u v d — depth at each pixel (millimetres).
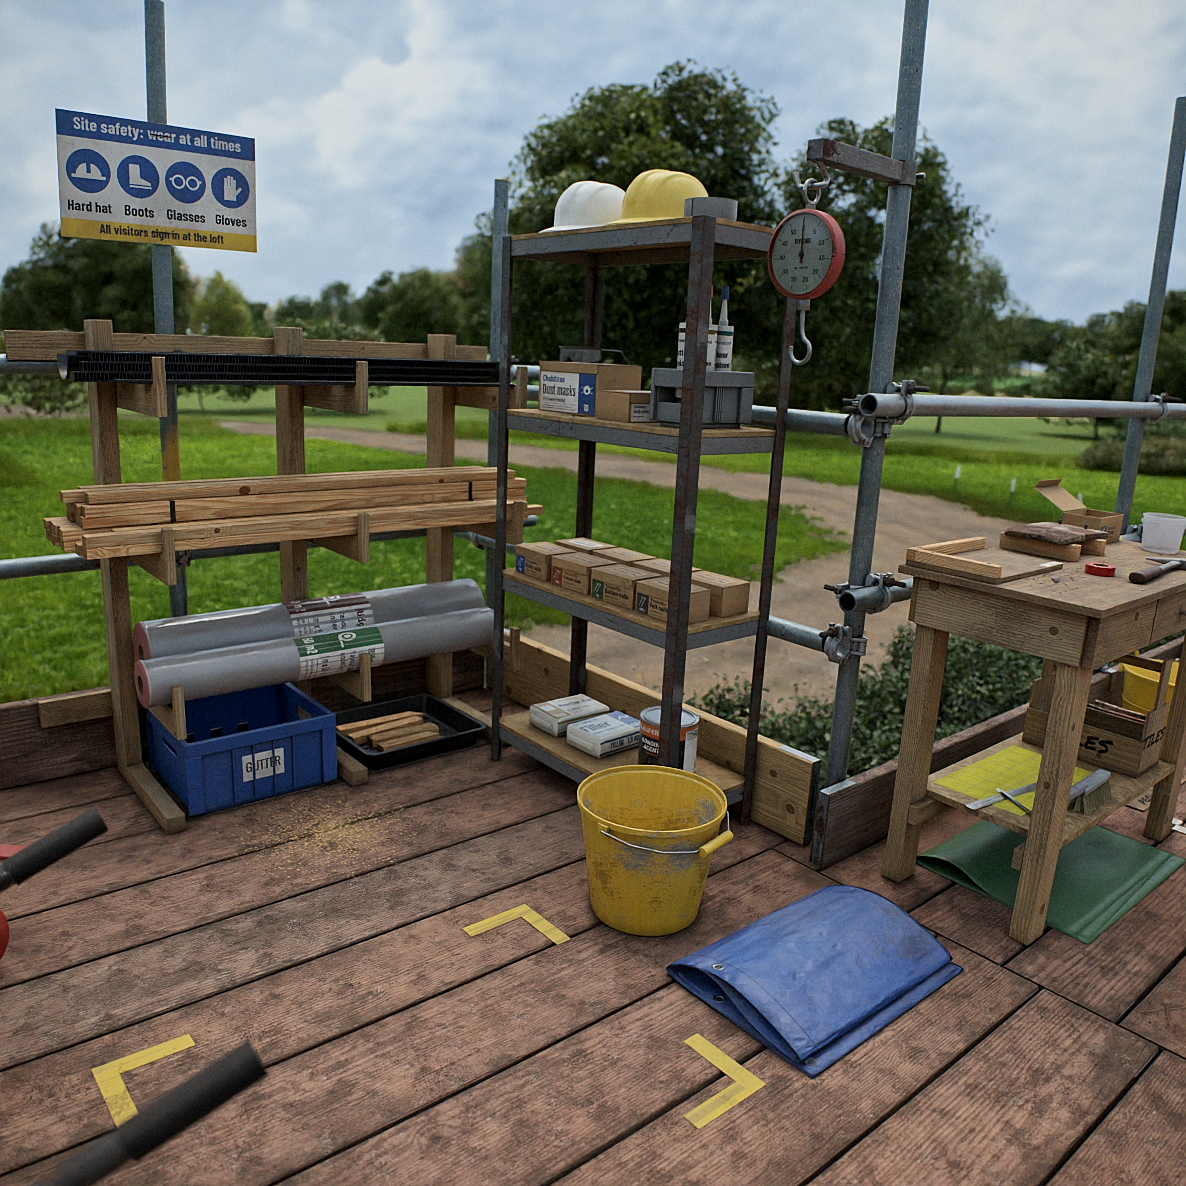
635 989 1804
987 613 1956
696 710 2636
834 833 2280
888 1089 1566
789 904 2060
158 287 2476
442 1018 1697
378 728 2916
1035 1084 1583
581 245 2244
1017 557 2152
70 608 12839
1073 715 1861
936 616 2047
